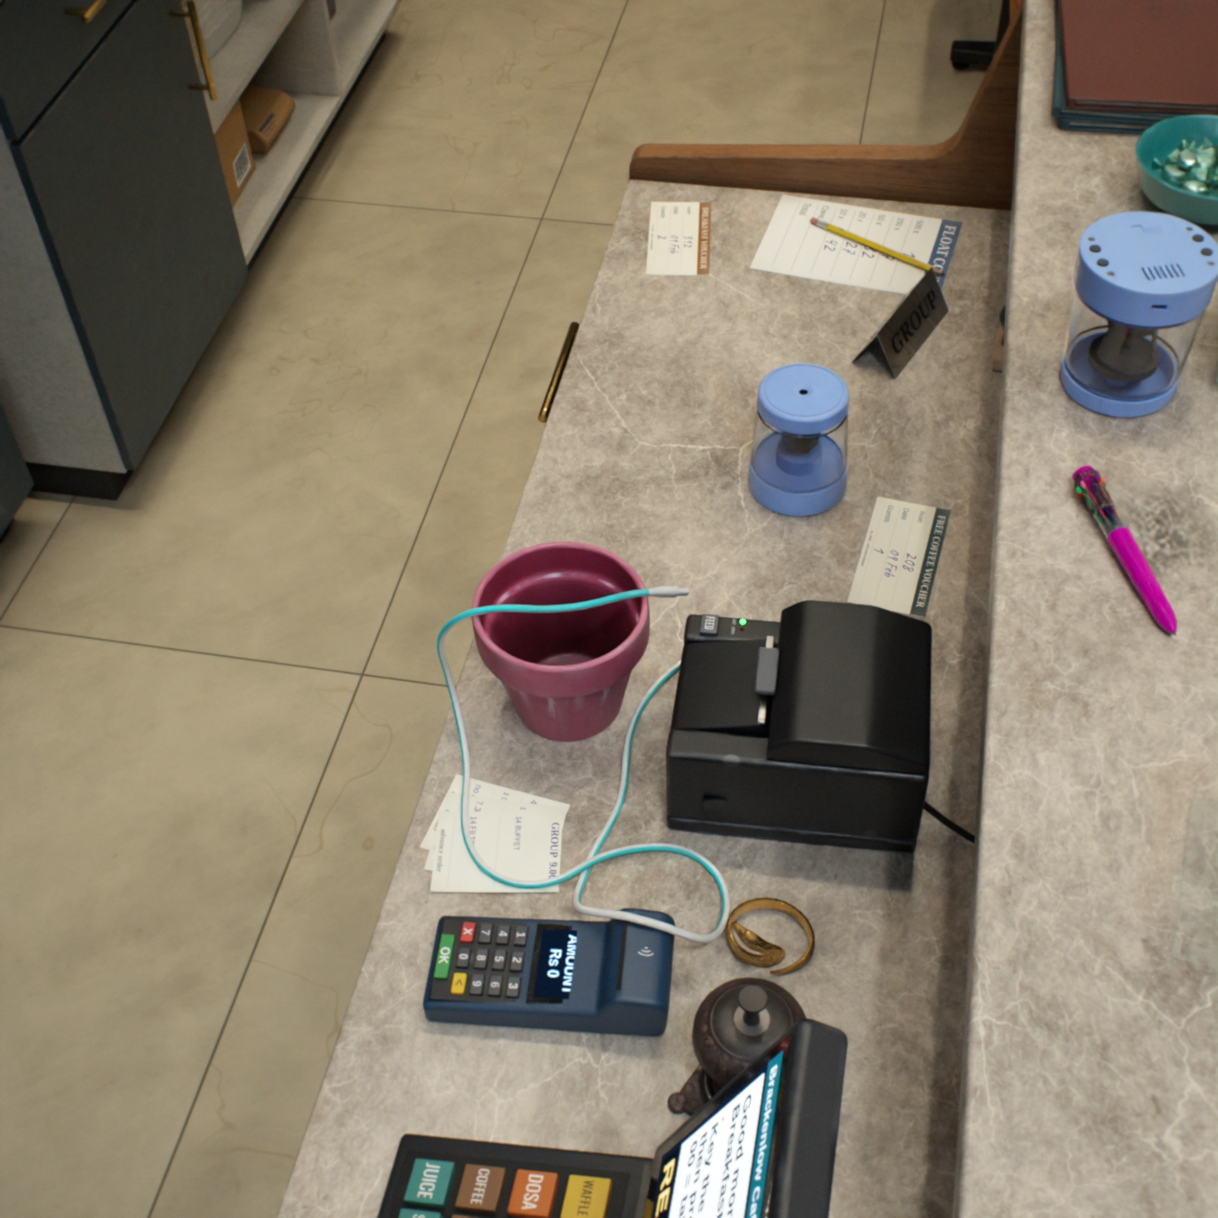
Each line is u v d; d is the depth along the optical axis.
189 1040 2.013
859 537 1.485
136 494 2.692
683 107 3.457
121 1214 1.866
